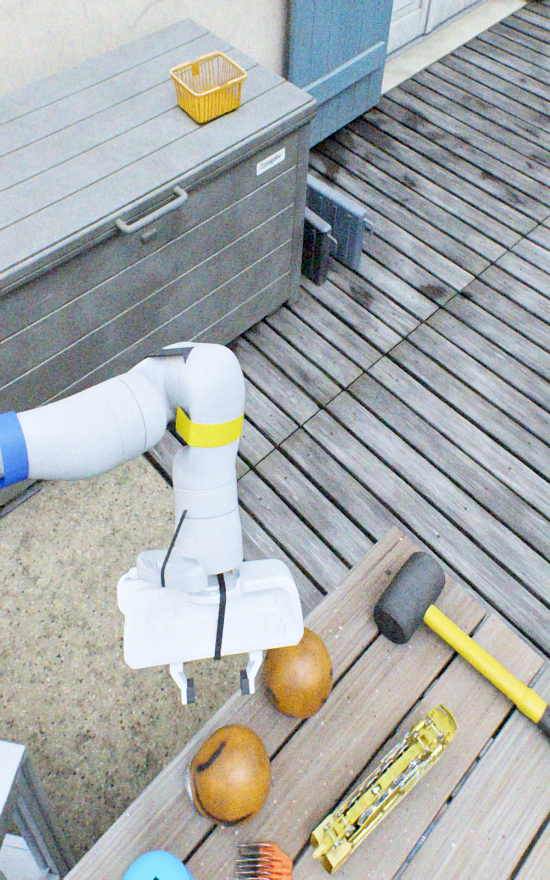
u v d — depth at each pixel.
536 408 2.213
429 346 2.365
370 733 0.898
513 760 0.886
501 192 2.880
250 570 0.801
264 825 0.837
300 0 2.581
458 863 0.821
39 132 1.884
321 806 0.849
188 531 0.757
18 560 1.878
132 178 1.777
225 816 0.787
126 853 0.819
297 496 2.002
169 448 2.094
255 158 1.982
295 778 0.866
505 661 0.958
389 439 2.130
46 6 2.035
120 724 1.638
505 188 2.896
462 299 2.504
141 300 1.930
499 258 2.642
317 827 0.804
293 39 2.654
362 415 2.183
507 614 1.810
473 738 0.899
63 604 1.807
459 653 0.938
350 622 0.983
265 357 2.334
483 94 3.327
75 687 1.686
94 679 1.697
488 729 0.906
